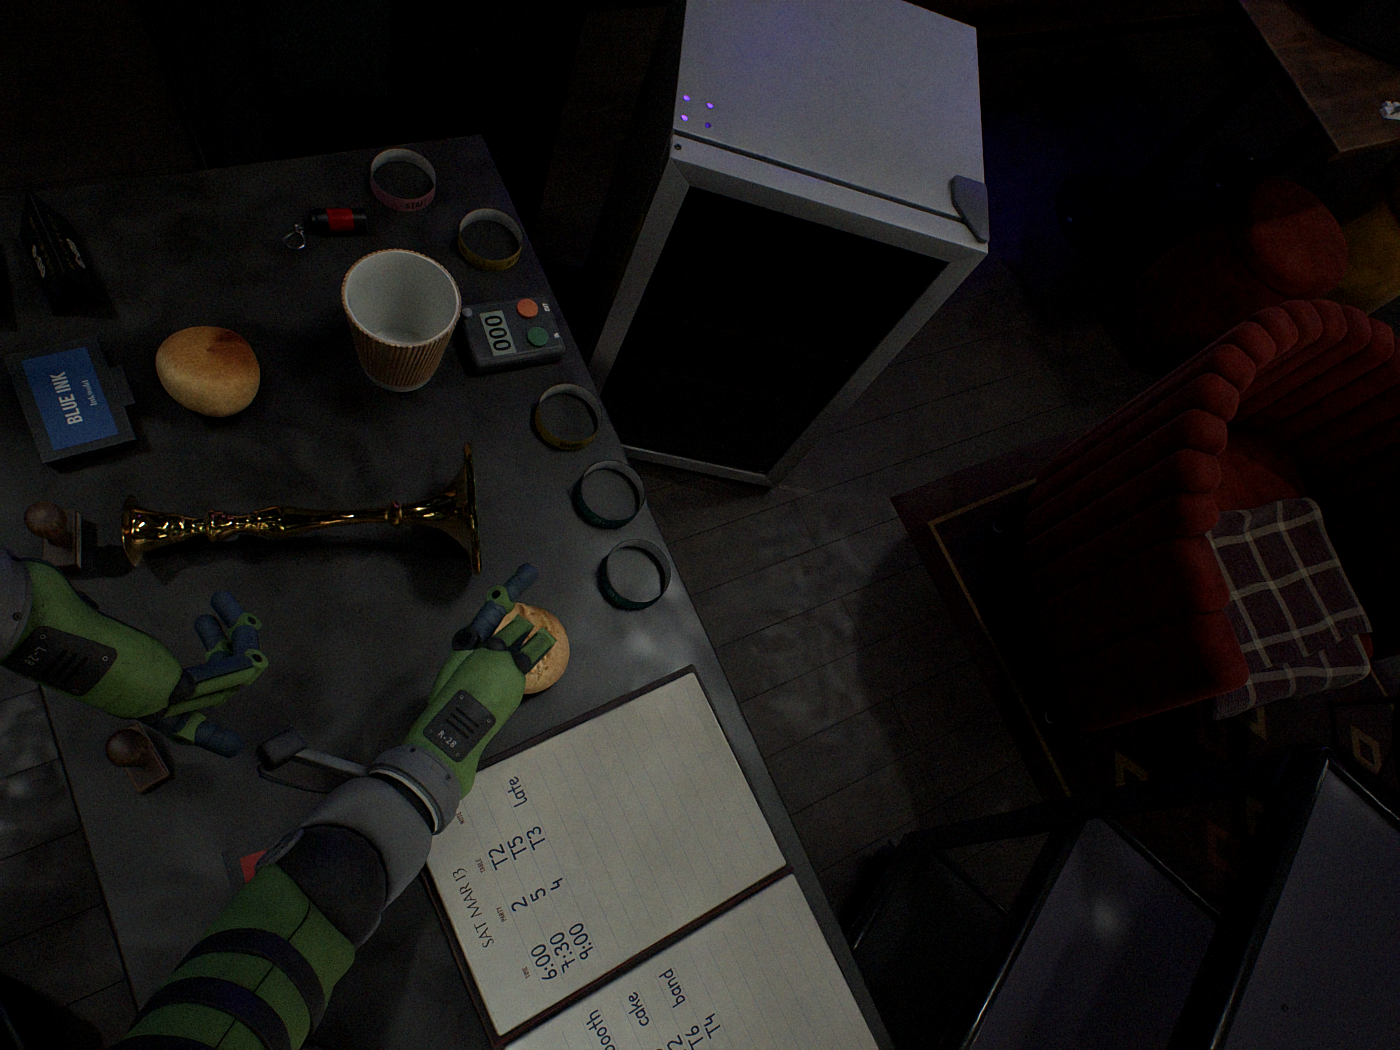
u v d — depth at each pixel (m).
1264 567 1.961
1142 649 1.768
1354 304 2.936
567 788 0.883
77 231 0.928
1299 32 2.155
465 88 1.332
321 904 0.571
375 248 1.027
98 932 1.492
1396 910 0.996
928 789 2.044
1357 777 2.443
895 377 2.408
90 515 0.845
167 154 1.977
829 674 2.061
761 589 2.079
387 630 0.894
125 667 0.523
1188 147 2.573
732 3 1.432
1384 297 2.902
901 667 2.125
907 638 2.156
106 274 0.923
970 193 1.444
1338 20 2.153
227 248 0.973
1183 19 3.264
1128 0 3.007
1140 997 1.292
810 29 1.469
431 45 1.240
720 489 2.131
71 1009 1.449
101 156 1.929
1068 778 2.161
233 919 0.528
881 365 1.703
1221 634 1.654
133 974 0.743
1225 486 2.015
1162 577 1.708
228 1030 0.469
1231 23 3.506
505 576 0.949
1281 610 1.935
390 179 1.063
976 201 1.442
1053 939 1.281
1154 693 1.753
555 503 0.994
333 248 1.011
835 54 1.468
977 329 2.558
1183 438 1.672
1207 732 2.336
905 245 1.421
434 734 0.676
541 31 1.299
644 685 0.957
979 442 2.424
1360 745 2.484
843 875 1.917
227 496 0.889
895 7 1.553
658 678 0.965
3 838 1.494
